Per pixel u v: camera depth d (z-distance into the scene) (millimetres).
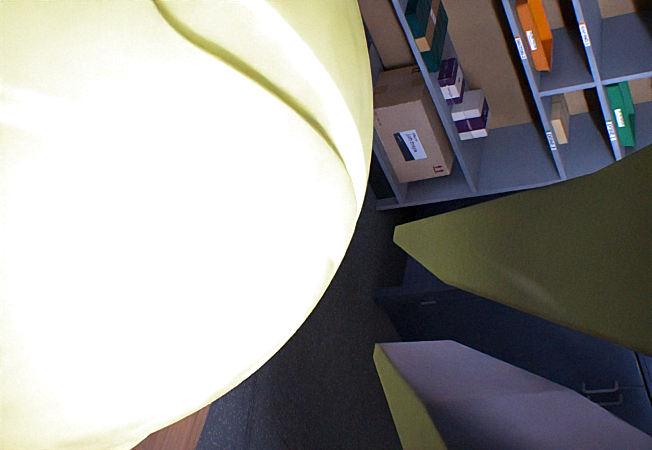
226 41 198
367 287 2940
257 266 220
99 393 212
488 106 3080
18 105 170
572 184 62
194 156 191
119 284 195
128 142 184
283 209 220
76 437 227
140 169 190
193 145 188
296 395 2429
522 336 2951
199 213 202
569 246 61
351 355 2765
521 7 2507
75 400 211
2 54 165
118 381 212
